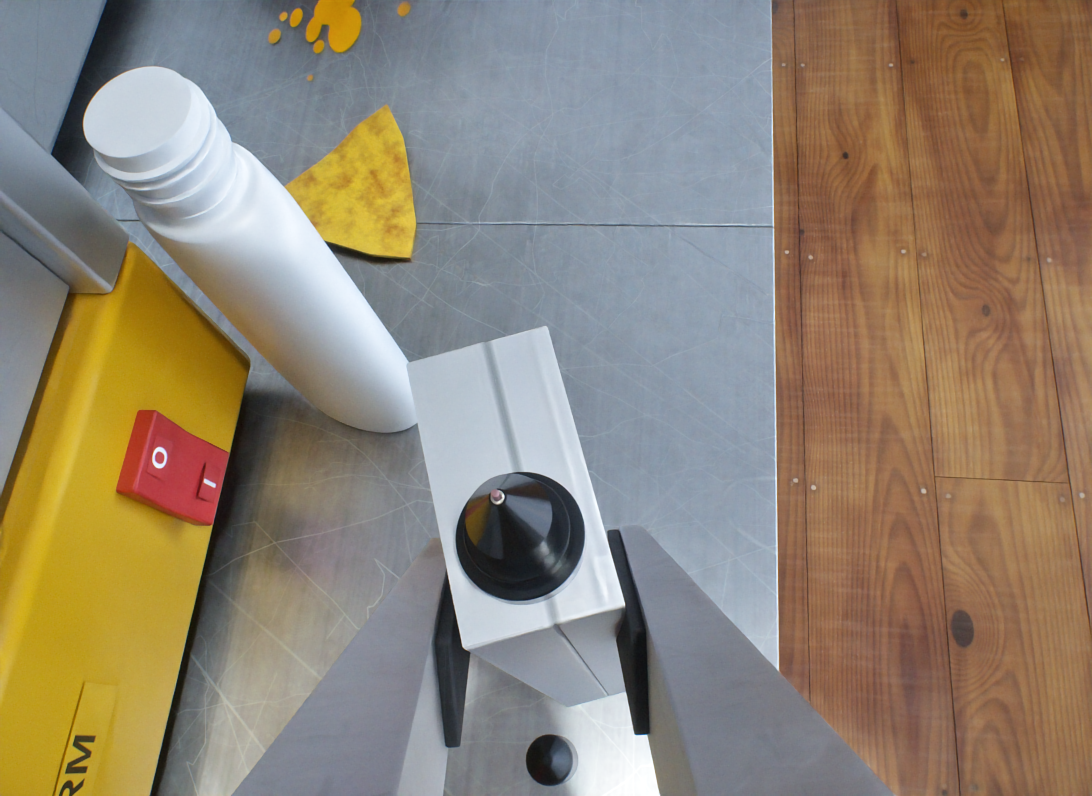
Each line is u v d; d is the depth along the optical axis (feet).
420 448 0.908
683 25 1.081
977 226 4.266
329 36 1.145
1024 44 4.638
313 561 0.876
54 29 1.066
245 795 0.264
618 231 0.979
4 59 0.989
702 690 0.304
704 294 0.936
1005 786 3.348
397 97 1.093
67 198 0.629
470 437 0.399
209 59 1.158
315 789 0.264
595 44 1.086
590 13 1.107
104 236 0.671
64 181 0.625
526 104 1.064
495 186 1.023
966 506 3.764
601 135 1.032
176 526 0.786
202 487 0.776
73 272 0.654
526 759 0.729
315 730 0.295
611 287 0.953
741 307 0.924
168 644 0.781
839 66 4.732
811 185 4.470
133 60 1.175
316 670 0.834
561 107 1.055
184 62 1.161
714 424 0.879
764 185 0.978
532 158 1.032
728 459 0.863
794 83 4.726
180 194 0.561
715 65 1.051
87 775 0.673
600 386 0.910
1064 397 3.892
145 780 0.754
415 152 1.057
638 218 0.982
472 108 1.072
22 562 0.611
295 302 0.656
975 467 3.823
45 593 0.622
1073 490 3.735
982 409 3.918
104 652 0.691
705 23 1.078
